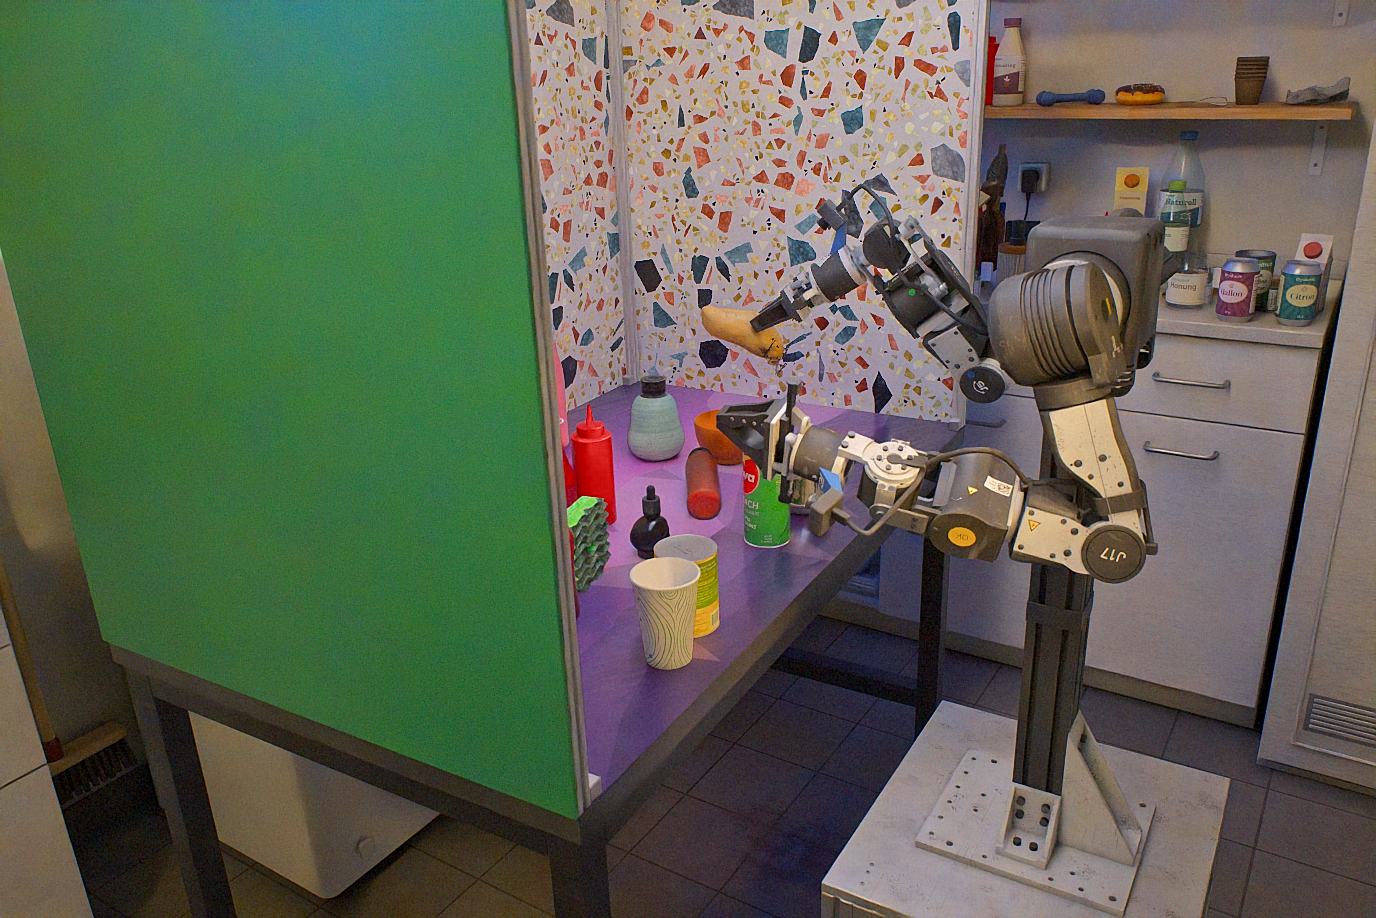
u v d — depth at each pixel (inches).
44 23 39.41
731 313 56.27
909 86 71.46
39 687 77.64
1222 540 86.12
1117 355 39.55
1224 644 88.70
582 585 55.11
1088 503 41.87
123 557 49.07
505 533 36.03
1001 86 98.06
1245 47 91.70
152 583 48.54
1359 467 76.28
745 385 85.46
